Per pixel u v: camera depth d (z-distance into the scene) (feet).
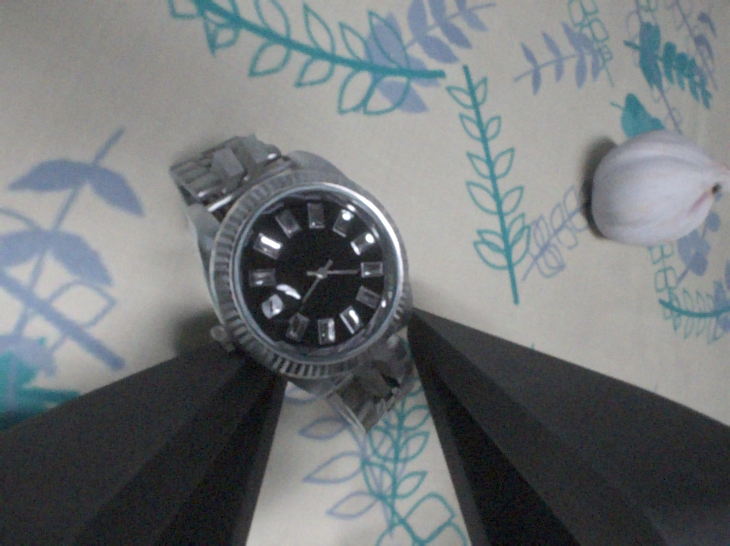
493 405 0.177
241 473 0.220
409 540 0.420
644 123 0.677
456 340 0.235
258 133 0.364
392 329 0.249
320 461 0.378
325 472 0.380
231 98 0.354
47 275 0.287
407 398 0.427
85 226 0.299
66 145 0.296
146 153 0.321
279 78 0.376
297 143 0.381
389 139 0.431
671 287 0.694
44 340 0.285
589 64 0.609
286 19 0.382
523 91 0.535
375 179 0.420
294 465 0.366
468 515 0.219
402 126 0.440
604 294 0.600
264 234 0.218
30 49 0.288
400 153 0.437
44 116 0.290
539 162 0.544
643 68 0.684
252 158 0.218
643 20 0.692
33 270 0.283
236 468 0.222
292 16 0.385
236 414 0.195
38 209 0.286
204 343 0.335
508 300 0.504
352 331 0.239
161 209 0.324
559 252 0.555
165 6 0.332
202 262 0.205
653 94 0.696
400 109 0.439
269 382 0.269
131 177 0.315
